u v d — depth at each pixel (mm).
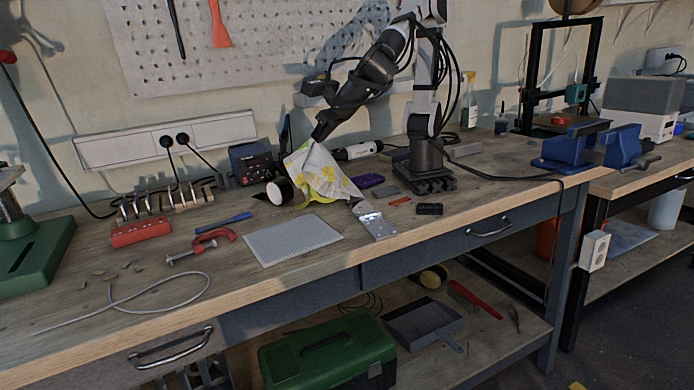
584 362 1459
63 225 862
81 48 971
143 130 1052
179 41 1019
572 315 1433
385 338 1114
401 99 1473
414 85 927
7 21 891
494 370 1252
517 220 1015
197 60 1102
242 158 1058
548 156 1043
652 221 1876
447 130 1512
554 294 1292
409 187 973
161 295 632
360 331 1147
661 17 1987
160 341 653
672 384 1341
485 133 1418
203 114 1158
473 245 963
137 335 572
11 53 753
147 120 1094
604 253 1172
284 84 1243
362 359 1056
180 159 1171
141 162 1077
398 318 1430
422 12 800
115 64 1015
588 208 1265
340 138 1406
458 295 1485
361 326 1166
